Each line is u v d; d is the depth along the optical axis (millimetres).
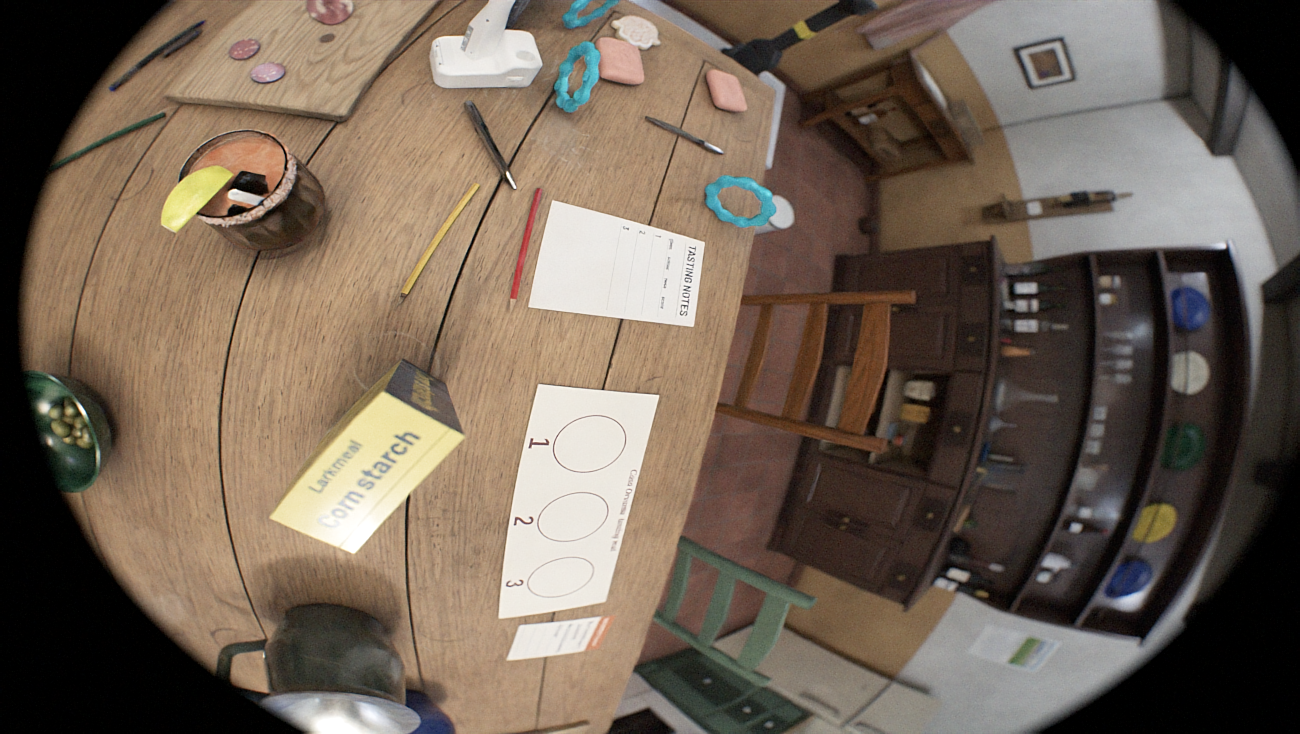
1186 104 661
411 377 223
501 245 334
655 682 1116
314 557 205
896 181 2344
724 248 506
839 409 1948
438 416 169
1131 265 1076
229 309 193
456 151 302
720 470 1553
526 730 260
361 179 254
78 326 91
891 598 1152
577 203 379
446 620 264
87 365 96
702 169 484
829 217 2094
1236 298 563
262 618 141
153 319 146
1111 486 901
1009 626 876
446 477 297
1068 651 546
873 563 1313
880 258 1862
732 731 720
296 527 108
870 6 414
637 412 420
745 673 452
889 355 1685
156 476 127
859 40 1396
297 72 182
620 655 390
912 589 1122
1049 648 631
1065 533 963
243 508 177
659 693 1015
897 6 1042
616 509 401
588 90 306
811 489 1744
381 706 94
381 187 265
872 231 2287
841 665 1223
